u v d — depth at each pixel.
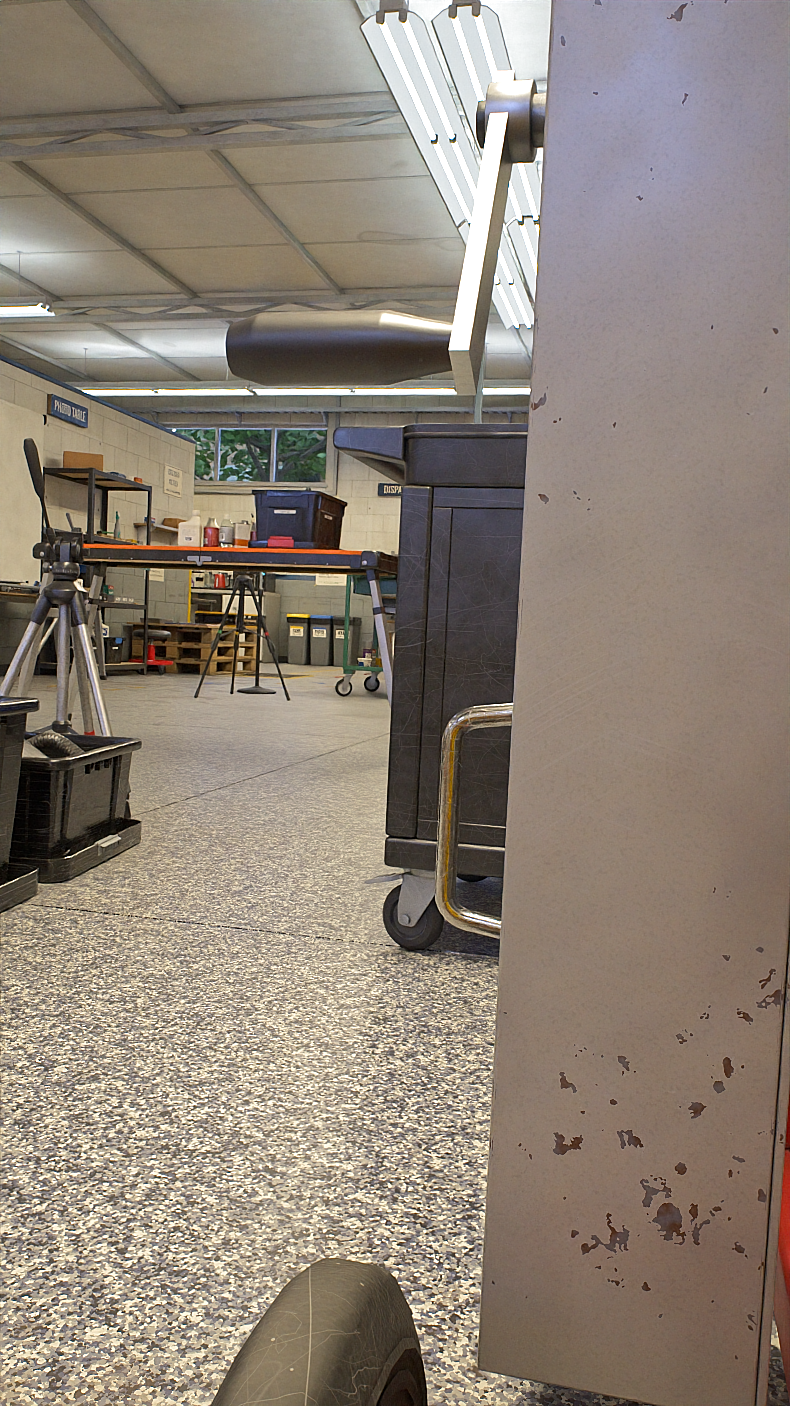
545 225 0.428
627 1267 0.444
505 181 0.492
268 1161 0.944
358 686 9.183
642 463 0.425
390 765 1.527
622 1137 0.441
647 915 0.434
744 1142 0.430
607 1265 0.445
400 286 10.174
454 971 1.504
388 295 10.198
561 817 0.440
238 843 2.317
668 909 0.432
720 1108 0.432
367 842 2.396
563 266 0.427
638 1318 0.444
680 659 0.426
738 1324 0.435
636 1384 0.445
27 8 5.815
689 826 0.428
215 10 5.749
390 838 1.534
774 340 0.411
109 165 7.775
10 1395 0.646
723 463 0.418
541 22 5.716
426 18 5.729
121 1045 1.186
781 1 0.404
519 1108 0.450
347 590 7.612
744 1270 0.433
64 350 13.223
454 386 12.025
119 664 8.949
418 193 8.008
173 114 6.807
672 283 0.418
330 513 4.275
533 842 0.443
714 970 0.429
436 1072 1.154
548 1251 0.451
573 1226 0.448
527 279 8.237
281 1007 1.329
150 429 10.202
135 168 7.805
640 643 0.429
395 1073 1.146
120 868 2.031
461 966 1.528
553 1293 0.451
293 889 1.932
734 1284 0.434
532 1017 0.447
